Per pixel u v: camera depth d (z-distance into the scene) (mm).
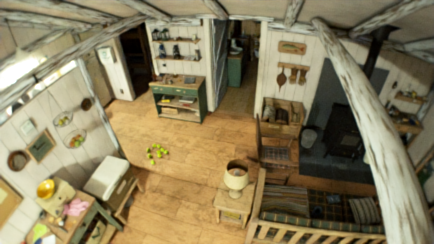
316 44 2878
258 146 2420
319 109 3259
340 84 3136
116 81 4593
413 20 1469
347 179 2918
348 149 2990
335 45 1528
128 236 2413
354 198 2247
